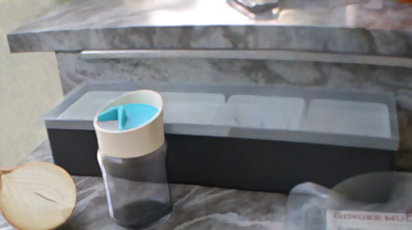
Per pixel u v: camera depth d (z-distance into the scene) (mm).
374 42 543
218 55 629
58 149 661
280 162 543
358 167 506
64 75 757
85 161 653
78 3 861
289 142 527
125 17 714
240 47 620
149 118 505
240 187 580
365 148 492
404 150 596
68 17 774
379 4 626
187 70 674
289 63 610
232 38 618
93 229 567
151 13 713
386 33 531
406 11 587
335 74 591
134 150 501
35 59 1252
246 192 578
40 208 562
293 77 617
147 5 763
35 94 1307
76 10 811
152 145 505
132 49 681
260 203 555
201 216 554
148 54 668
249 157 556
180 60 671
